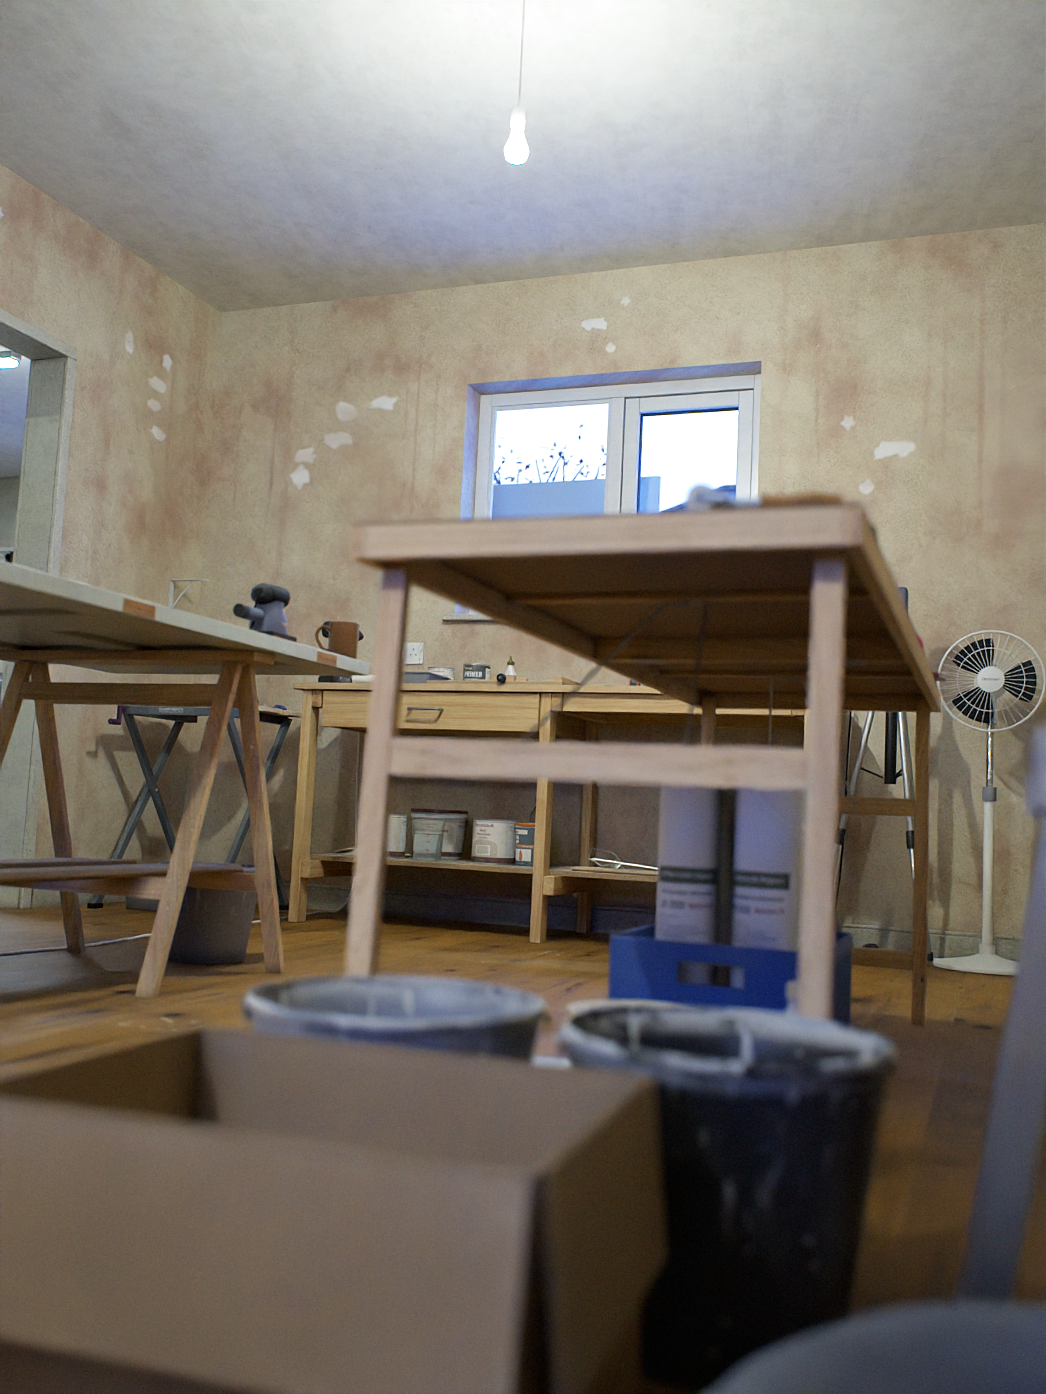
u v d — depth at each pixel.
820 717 1.260
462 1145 0.943
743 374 4.935
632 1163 0.820
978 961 4.020
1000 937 4.263
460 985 1.299
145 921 4.313
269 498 5.476
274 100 3.937
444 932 4.443
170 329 5.327
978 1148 1.735
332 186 4.466
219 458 5.589
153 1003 2.612
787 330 4.758
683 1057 0.943
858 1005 3.100
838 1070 0.948
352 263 5.091
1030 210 4.393
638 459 5.095
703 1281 0.945
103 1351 0.684
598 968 3.601
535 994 3.016
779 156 4.120
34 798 4.584
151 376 5.212
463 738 5.040
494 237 4.799
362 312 5.414
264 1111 0.993
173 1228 0.691
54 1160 0.722
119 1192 0.706
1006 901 4.283
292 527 5.420
